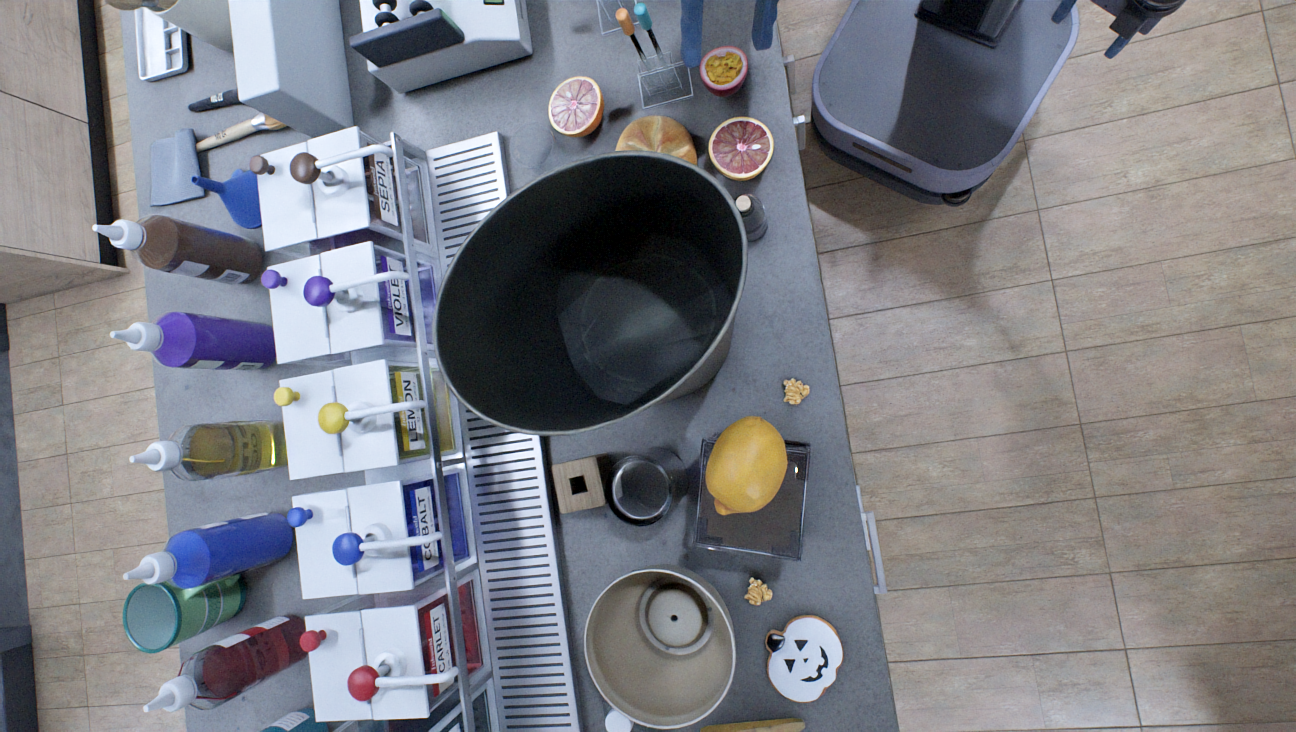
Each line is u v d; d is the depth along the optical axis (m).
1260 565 1.378
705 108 0.783
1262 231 1.399
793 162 0.755
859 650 0.719
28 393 2.246
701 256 0.677
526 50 0.822
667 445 0.779
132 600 0.835
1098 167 1.479
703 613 0.751
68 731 2.149
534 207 0.542
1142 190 1.457
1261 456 1.385
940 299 1.551
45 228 1.929
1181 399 1.424
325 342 0.734
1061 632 1.464
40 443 2.225
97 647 2.132
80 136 2.071
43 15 2.022
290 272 0.749
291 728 0.833
